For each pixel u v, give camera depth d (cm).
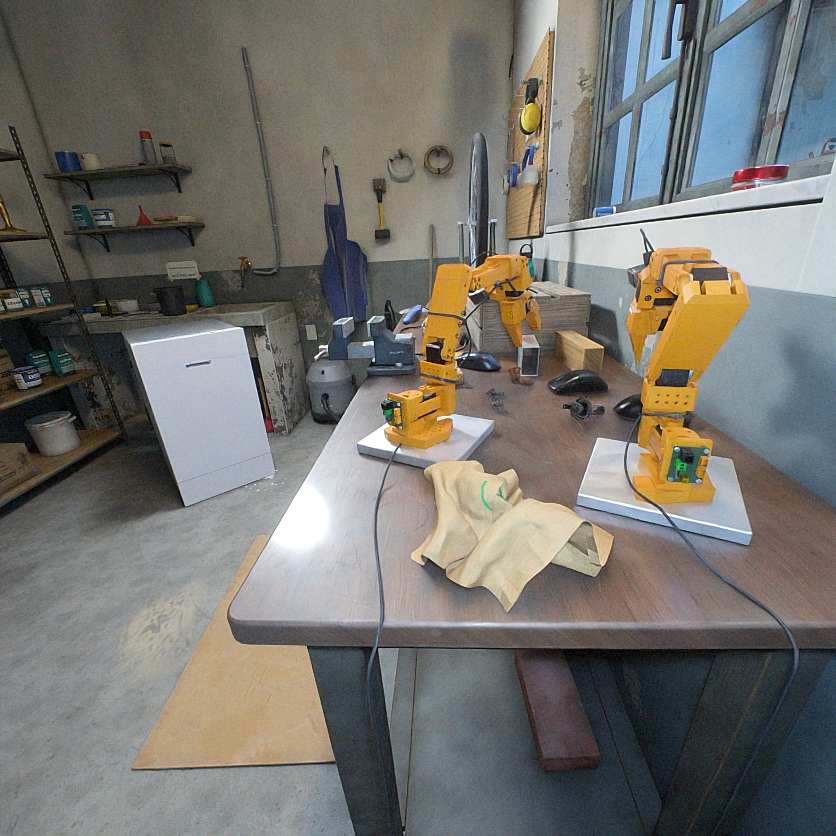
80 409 283.6
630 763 79.4
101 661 127.9
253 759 100.2
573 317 107.3
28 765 101.2
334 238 280.2
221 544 178.5
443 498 39.1
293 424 292.3
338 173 261.6
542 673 92.4
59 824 90.0
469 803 75.1
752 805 58.3
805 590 34.6
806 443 48.4
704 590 35.3
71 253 284.1
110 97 253.7
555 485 51.9
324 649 44.5
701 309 37.0
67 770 99.9
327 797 92.8
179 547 178.0
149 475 240.0
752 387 57.0
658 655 85.4
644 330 55.7
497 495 38.3
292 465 242.4
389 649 127.2
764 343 54.5
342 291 288.0
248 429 216.6
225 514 199.4
